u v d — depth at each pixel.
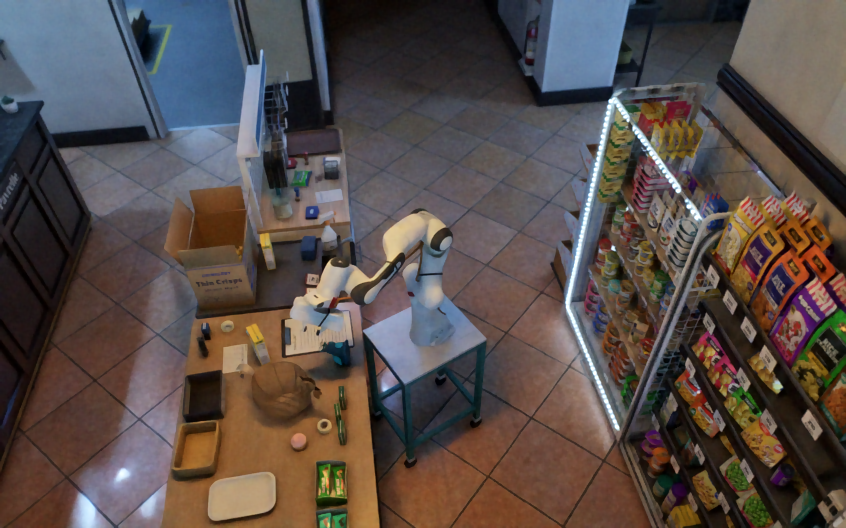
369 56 6.739
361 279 2.290
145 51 6.878
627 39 6.968
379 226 4.743
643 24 7.236
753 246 2.084
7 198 3.593
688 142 2.838
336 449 2.416
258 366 2.701
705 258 2.337
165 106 6.036
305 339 2.798
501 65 6.562
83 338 3.994
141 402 3.647
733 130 2.962
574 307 3.984
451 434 3.478
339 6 7.699
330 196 3.536
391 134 5.645
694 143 2.861
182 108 6.006
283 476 2.339
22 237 3.715
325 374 2.667
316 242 3.341
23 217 3.751
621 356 3.393
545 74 5.753
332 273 2.238
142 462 3.376
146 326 4.062
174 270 4.426
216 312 2.974
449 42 6.960
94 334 4.016
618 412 3.422
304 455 2.399
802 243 2.001
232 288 2.934
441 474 3.309
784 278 1.950
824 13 2.327
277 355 2.742
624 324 3.346
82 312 4.152
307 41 4.908
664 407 3.003
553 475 3.299
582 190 3.548
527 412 3.573
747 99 2.795
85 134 5.486
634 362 3.230
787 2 2.512
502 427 3.506
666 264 2.863
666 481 3.066
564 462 3.351
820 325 1.833
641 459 3.271
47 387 3.729
